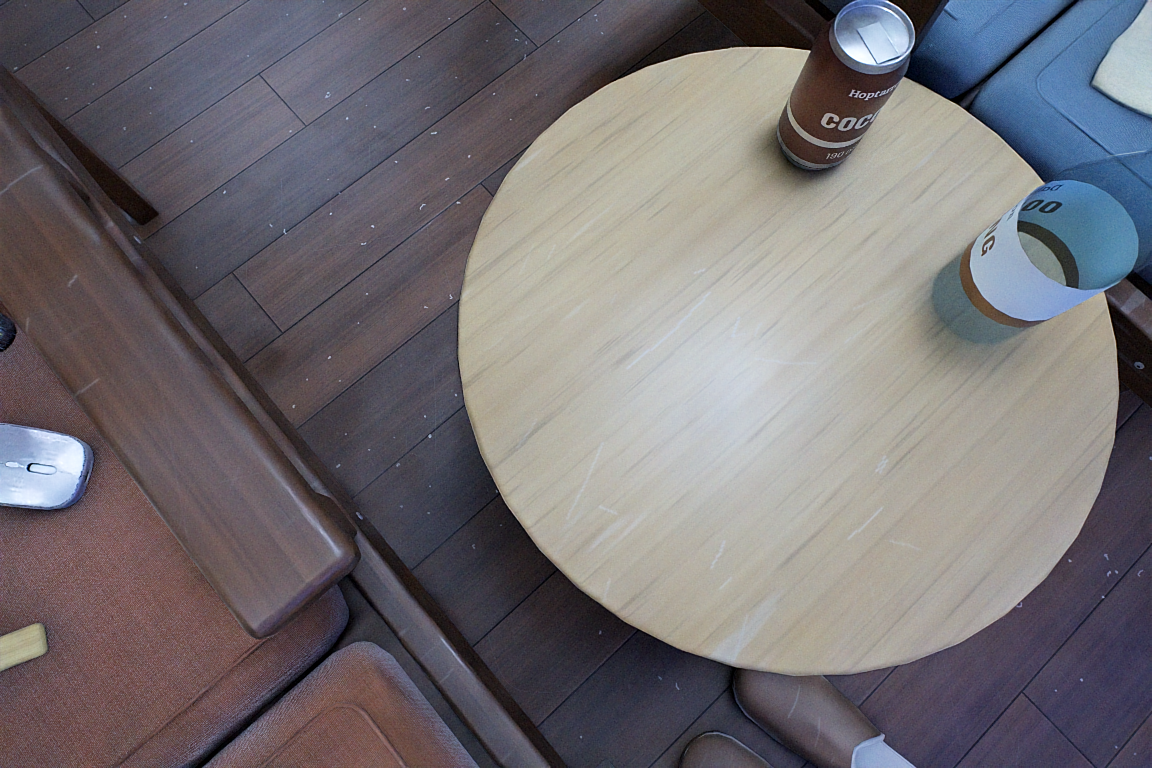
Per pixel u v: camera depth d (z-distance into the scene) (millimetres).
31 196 389
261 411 595
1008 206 480
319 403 950
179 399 361
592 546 418
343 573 349
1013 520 425
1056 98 625
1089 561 911
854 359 450
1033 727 859
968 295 418
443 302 989
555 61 1094
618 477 429
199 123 1057
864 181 483
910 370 449
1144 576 907
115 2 1110
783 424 439
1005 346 454
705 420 439
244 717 506
